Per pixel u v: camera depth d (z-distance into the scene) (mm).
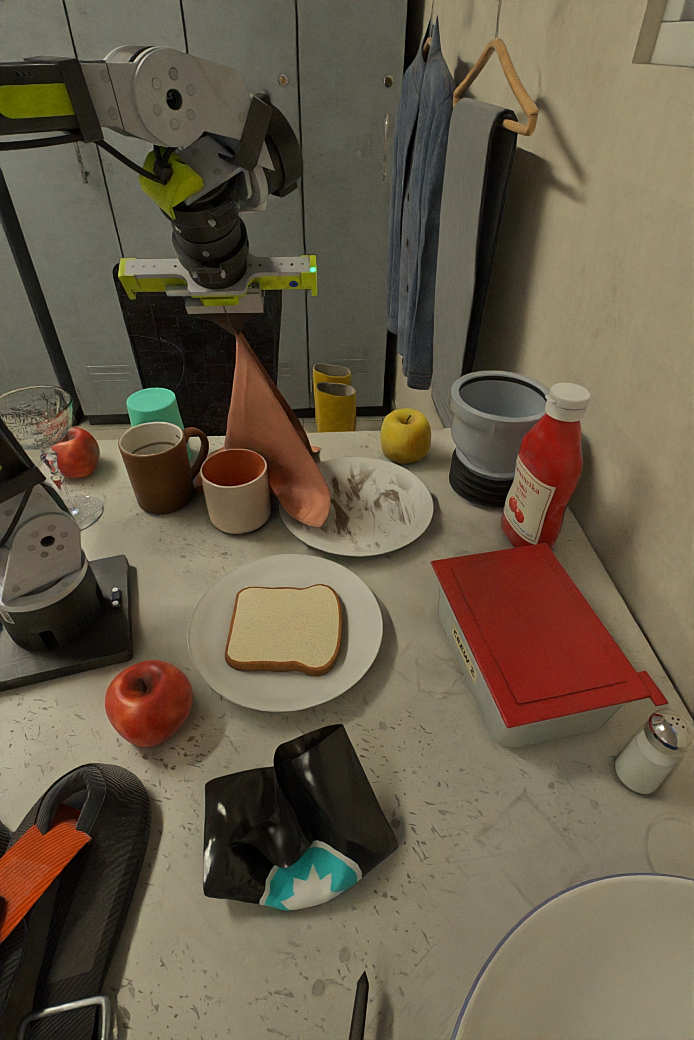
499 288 1027
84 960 362
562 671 473
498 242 1021
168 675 476
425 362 1365
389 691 533
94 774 418
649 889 335
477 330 982
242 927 391
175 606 609
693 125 506
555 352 811
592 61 671
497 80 986
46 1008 344
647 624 615
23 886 366
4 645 548
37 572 499
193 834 436
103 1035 335
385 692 533
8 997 333
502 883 413
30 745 489
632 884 333
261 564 634
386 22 1479
